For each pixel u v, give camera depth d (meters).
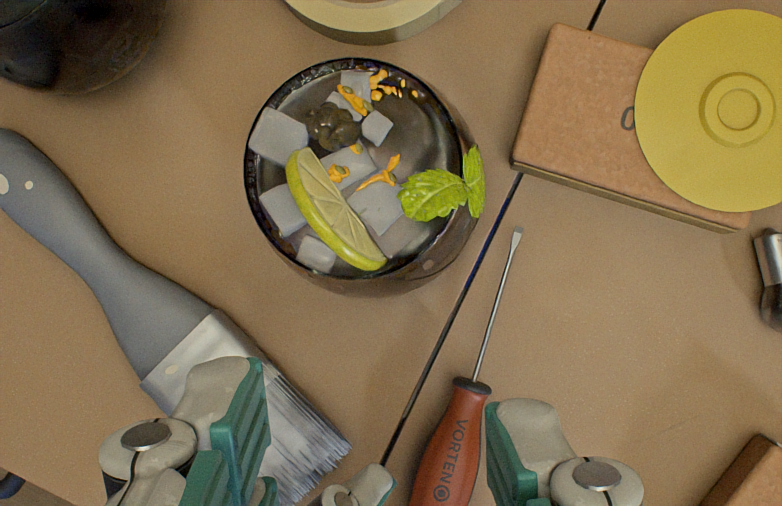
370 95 0.308
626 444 0.401
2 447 0.420
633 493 0.139
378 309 0.409
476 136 0.406
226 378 0.155
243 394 0.152
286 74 0.412
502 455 0.156
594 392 0.402
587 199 0.403
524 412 0.163
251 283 0.413
